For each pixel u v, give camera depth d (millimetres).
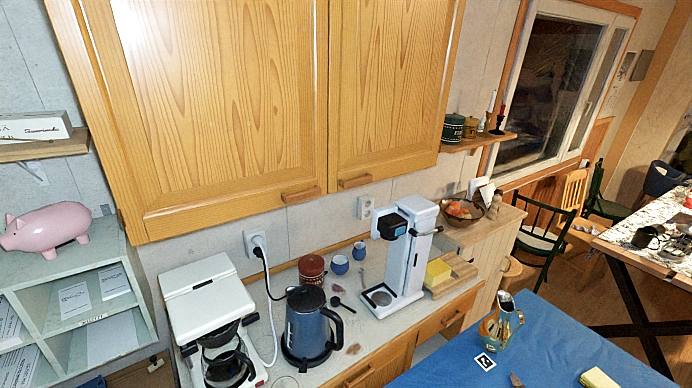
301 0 656
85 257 711
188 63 579
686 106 3013
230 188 734
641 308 1814
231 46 610
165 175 634
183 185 663
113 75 528
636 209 3981
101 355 806
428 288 1227
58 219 690
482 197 1858
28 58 670
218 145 672
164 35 542
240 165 720
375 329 1084
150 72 551
